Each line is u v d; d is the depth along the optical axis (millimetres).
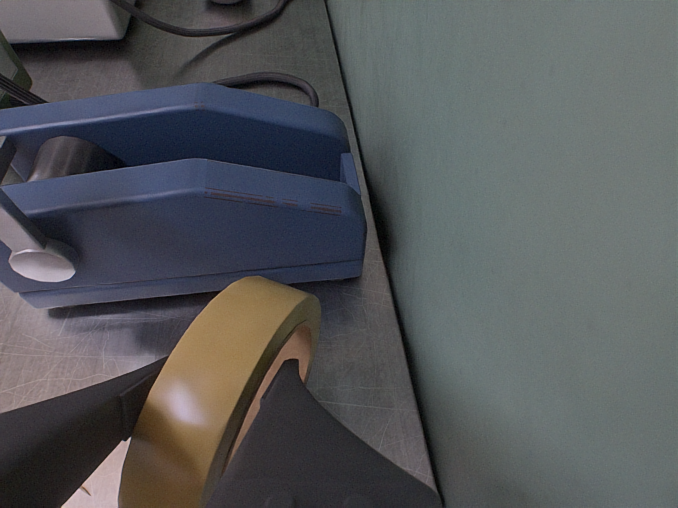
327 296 239
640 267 66
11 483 74
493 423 127
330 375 212
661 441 65
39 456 81
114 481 182
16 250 169
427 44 153
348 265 228
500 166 107
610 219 71
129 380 115
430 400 195
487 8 106
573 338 84
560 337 89
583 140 76
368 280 246
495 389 123
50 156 194
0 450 78
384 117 234
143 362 213
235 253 205
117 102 206
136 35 397
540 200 91
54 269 180
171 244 193
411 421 200
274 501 63
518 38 94
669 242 60
